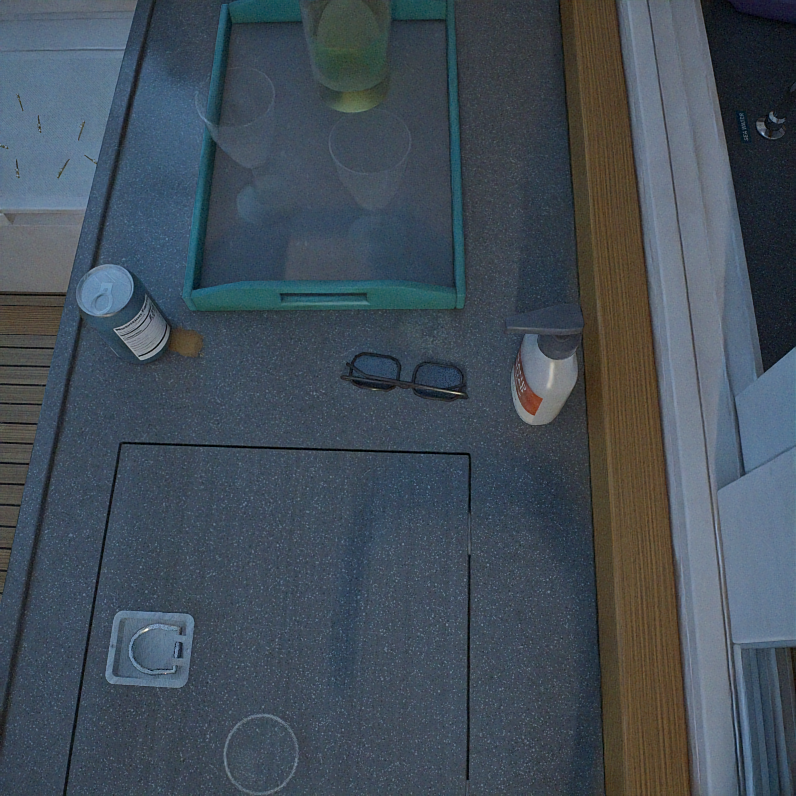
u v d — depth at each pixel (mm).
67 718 642
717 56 905
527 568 684
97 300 666
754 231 811
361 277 788
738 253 689
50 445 725
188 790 620
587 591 675
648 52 778
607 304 703
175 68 911
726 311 674
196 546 696
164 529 702
